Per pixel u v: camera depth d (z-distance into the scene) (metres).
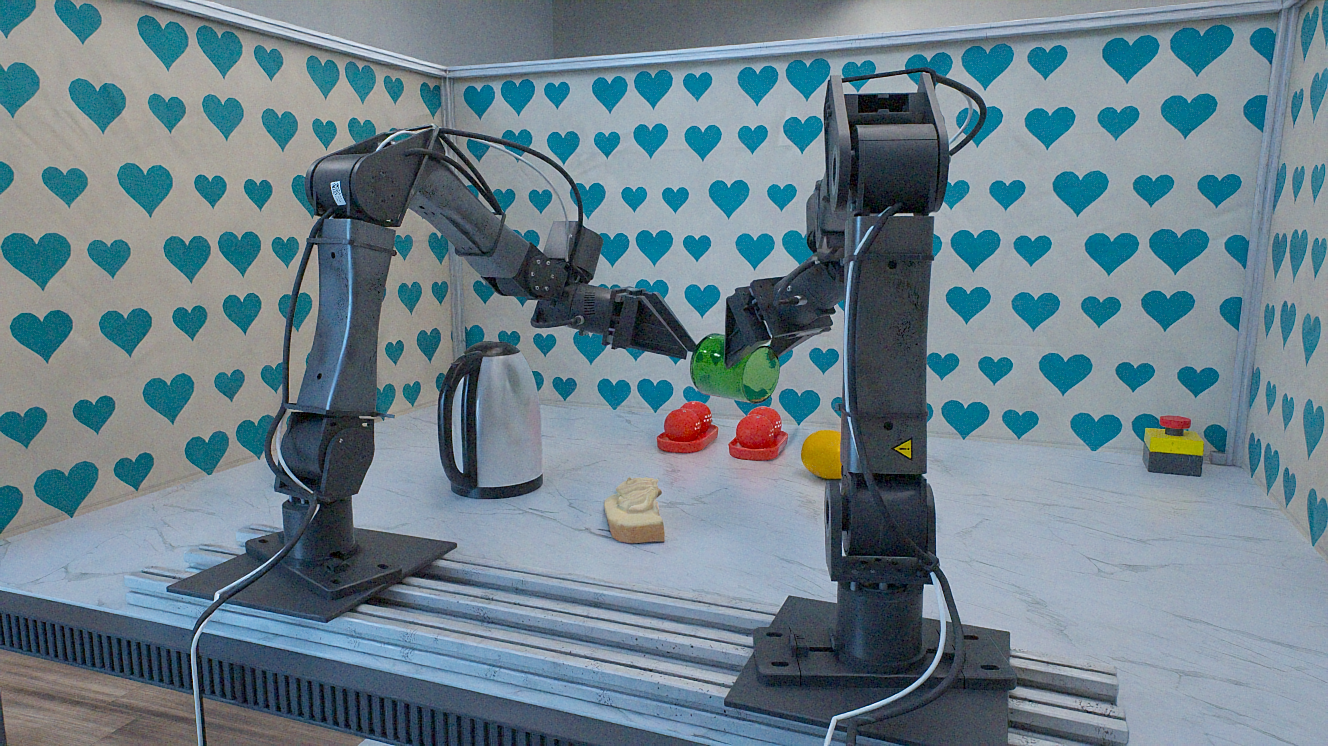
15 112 1.045
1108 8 9.452
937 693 0.575
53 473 1.108
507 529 1.077
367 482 1.274
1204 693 0.710
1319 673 0.744
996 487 1.244
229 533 1.071
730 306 1.035
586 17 11.455
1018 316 1.449
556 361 1.790
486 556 0.991
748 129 1.565
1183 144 1.327
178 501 1.194
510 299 1.807
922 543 0.647
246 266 1.354
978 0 9.858
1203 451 1.291
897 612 0.640
